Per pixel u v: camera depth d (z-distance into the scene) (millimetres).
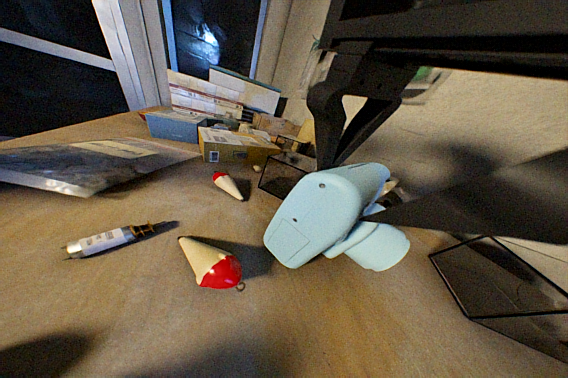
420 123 317
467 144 257
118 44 811
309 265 132
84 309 76
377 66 59
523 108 211
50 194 128
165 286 93
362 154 438
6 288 75
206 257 97
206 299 92
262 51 1021
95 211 125
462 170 261
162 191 168
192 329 79
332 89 64
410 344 99
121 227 119
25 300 73
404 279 146
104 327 72
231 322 86
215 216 155
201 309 87
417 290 138
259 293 103
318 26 651
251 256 126
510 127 220
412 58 61
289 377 74
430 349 99
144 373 64
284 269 123
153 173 193
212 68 645
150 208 143
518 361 107
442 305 131
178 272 101
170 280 96
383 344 95
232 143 257
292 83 858
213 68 646
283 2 886
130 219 127
